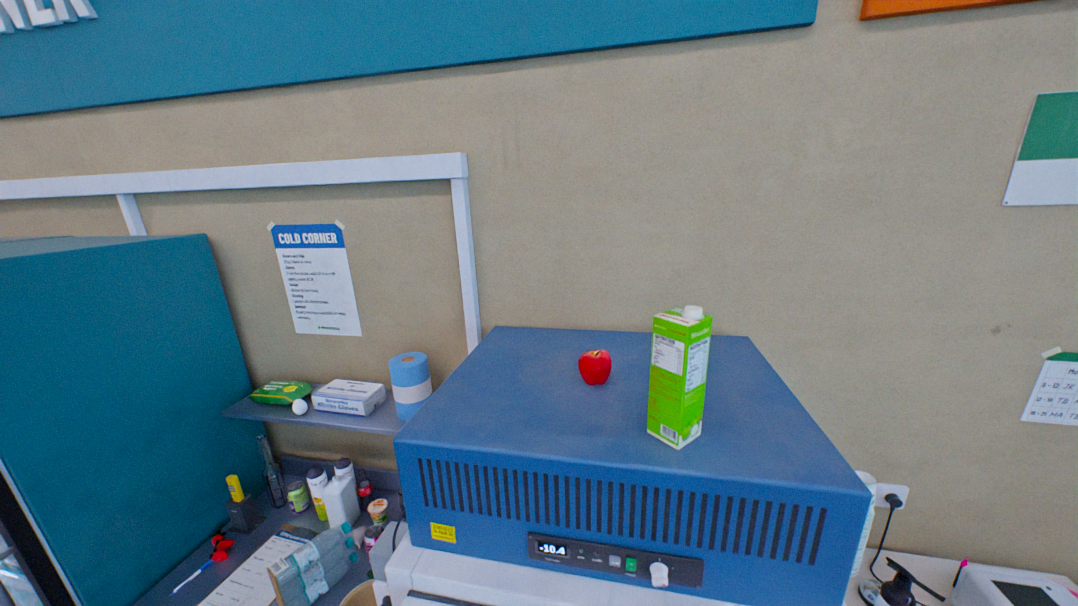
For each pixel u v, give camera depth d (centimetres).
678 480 59.2
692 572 63.2
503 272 124.5
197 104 129.6
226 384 147.2
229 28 116.2
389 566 73.4
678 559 63.1
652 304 117.3
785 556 59.2
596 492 63.2
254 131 128.1
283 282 144.5
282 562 108.2
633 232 112.1
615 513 63.7
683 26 92.3
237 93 125.3
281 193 133.1
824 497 55.0
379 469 158.0
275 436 171.2
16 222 165.1
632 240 112.8
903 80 89.0
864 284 103.4
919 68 87.8
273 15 112.2
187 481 134.8
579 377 88.4
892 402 111.0
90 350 109.2
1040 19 81.3
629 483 61.3
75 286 105.9
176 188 135.6
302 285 142.9
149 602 118.3
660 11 92.4
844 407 114.4
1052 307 96.1
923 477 115.7
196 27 118.3
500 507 68.6
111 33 125.1
